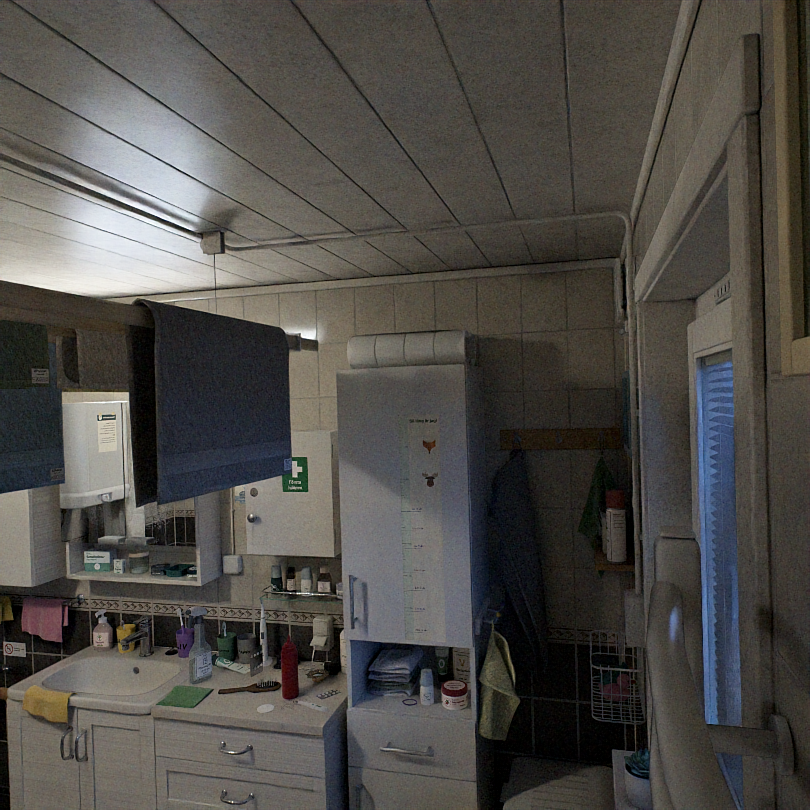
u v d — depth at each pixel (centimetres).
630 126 110.7
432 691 211.4
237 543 257.8
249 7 74.1
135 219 157.4
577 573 224.1
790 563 43.9
